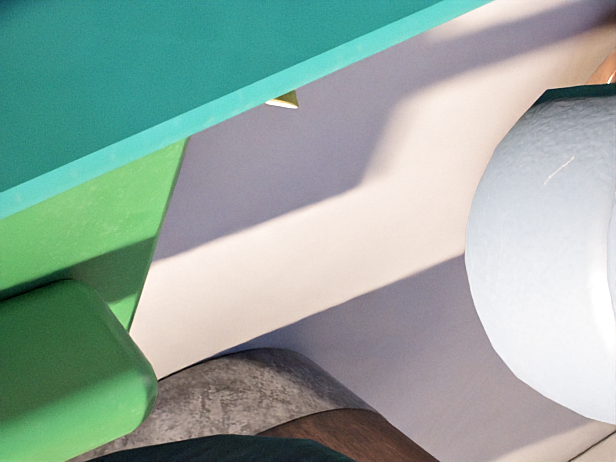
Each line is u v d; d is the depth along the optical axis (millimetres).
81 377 235
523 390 517
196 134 286
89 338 241
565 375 78
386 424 366
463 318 436
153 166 243
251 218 321
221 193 306
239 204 313
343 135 320
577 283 74
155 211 253
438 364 450
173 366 346
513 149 81
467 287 421
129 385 238
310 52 144
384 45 148
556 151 78
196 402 341
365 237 360
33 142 132
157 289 317
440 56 322
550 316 76
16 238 234
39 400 231
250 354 361
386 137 332
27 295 243
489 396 499
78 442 235
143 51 141
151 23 143
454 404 483
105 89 137
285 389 353
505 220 79
